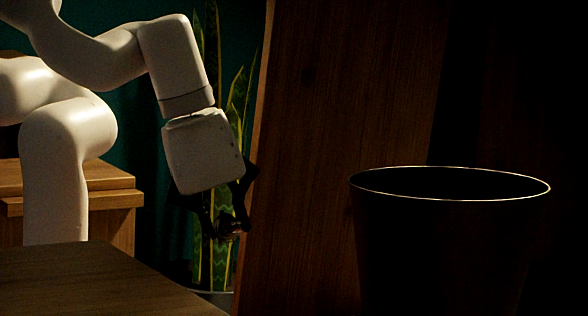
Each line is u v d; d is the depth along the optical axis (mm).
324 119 2484
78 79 2334
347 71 2467
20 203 3391
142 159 4339
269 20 2382
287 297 2589
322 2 2398
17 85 2464
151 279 1696
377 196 2169
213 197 4148
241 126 4200
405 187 2329
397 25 2474
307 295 2606
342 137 2512
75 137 2434
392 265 2191
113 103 4256
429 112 2568
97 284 1670
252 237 2512
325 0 2399
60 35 2320
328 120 2488
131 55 2333
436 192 2341
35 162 2441
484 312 2209
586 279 5154
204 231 2401
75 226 2480
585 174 5043
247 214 2498
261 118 2433
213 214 4162
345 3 2417
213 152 2361
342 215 2573
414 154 2588
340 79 2467
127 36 2345
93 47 2305
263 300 2570
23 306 1590
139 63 2352
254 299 2562
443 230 2156
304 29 2403
